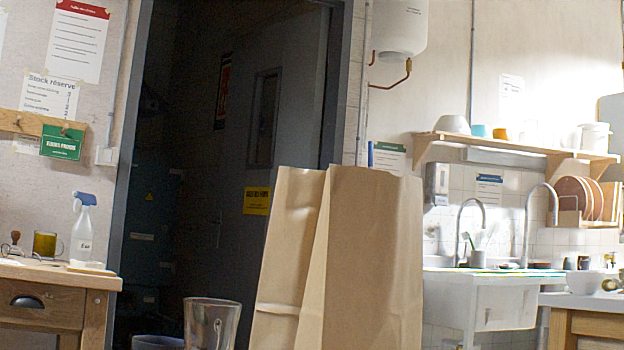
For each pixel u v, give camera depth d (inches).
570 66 187.35
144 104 190.94
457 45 171.65
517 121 174.67
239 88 151.57
